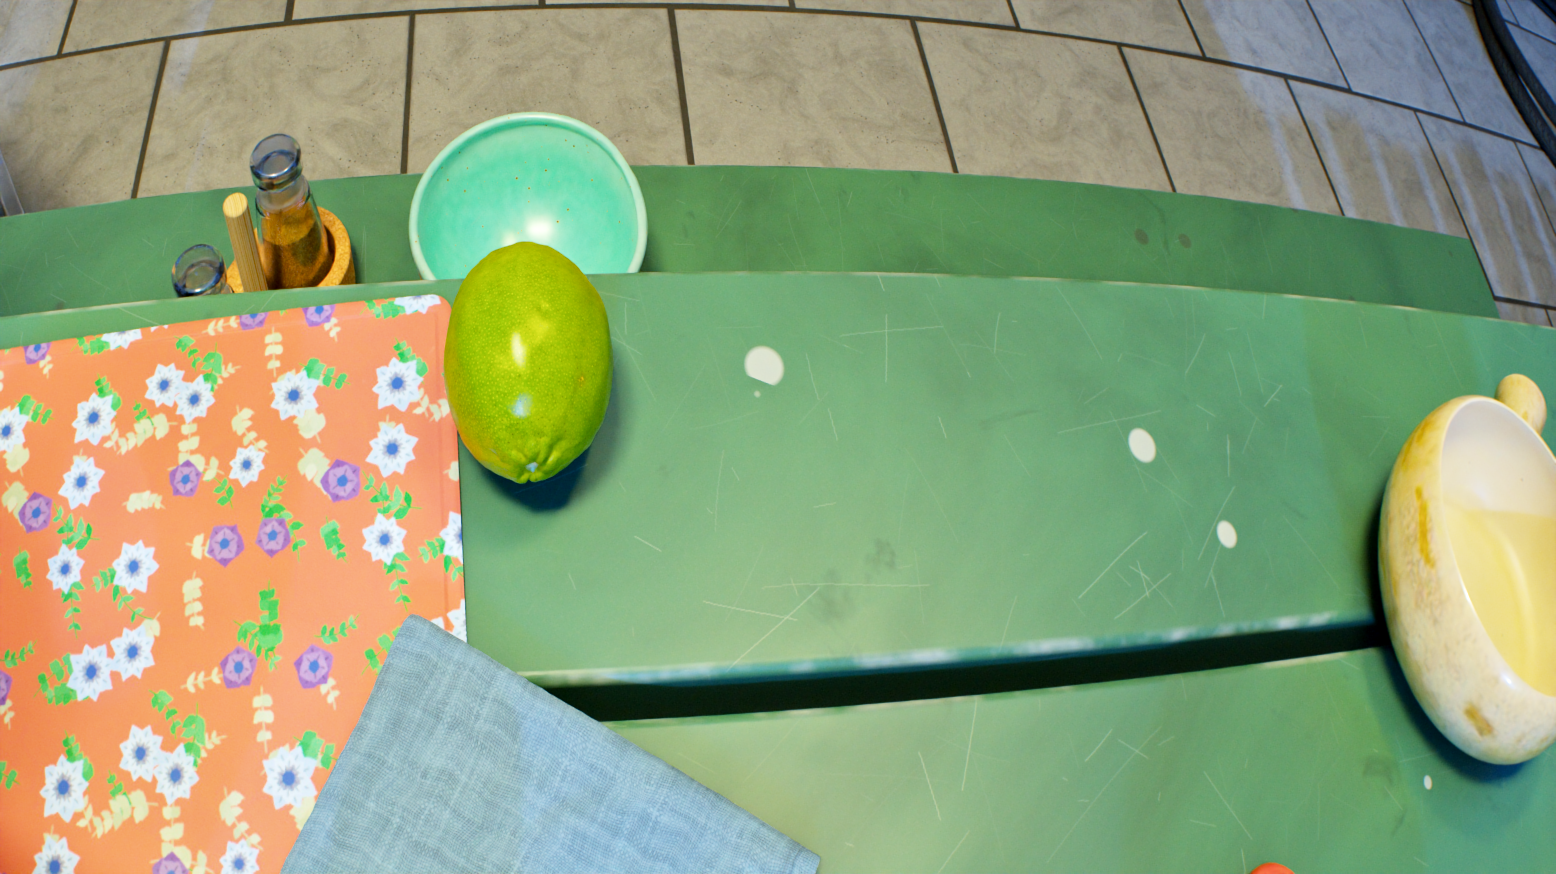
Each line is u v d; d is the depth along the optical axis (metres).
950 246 0.833
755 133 1.457
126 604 0.378
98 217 0.822
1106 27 1.601
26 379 0.413
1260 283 0.843
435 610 0.382
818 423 0.417
